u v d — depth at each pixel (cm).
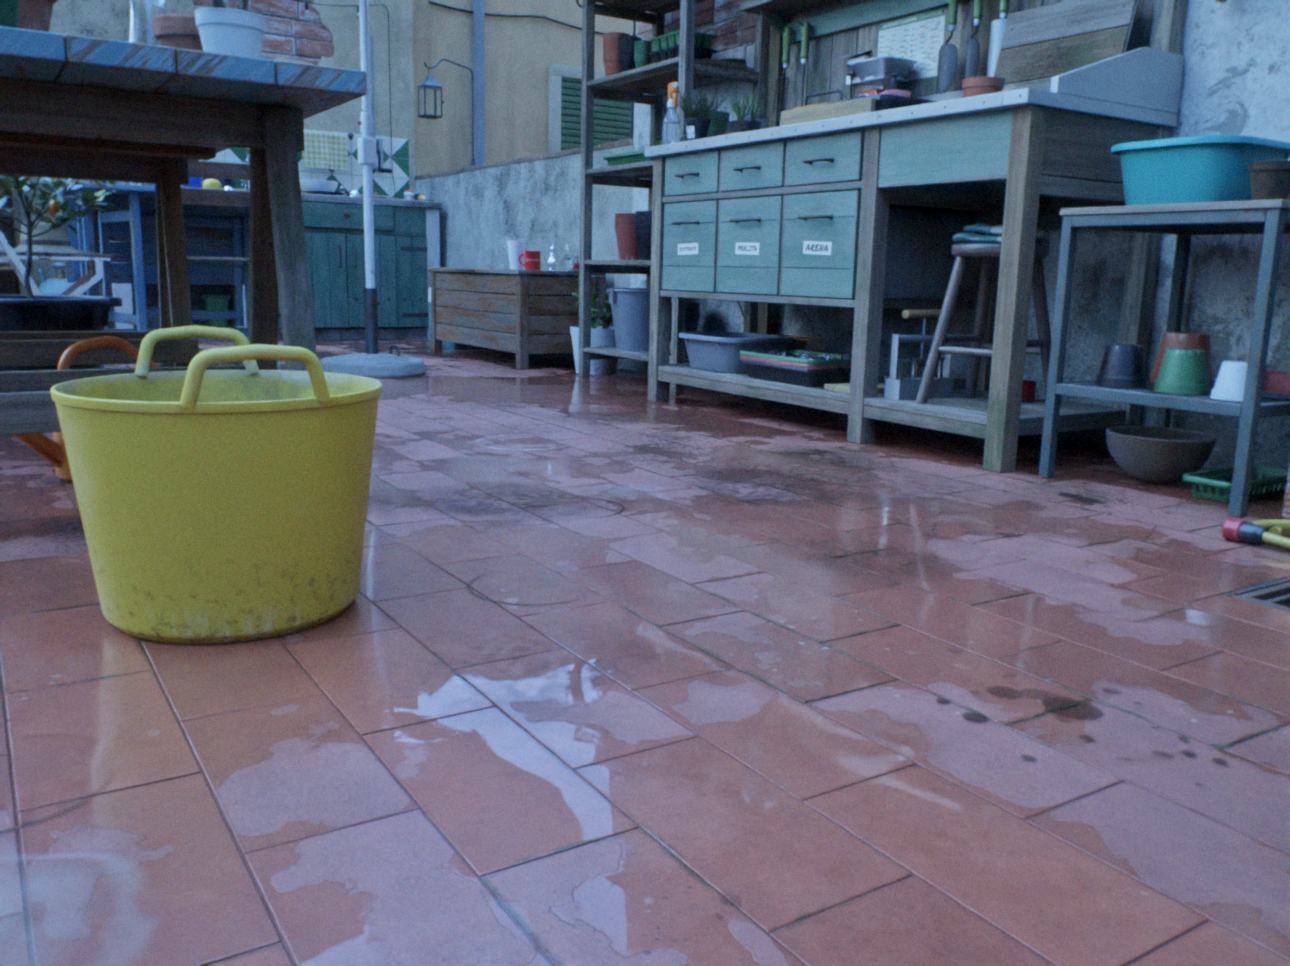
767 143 318.4
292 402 123.3
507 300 495.1
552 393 397.7
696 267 353.8
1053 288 304.1
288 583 129.6
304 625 133.3
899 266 302.8
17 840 84.4
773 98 388.7
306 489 128.0
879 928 75.7
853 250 291.4
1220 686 123.0
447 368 485.6
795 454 275.4
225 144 179.5
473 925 74.8
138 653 124.9
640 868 82.4
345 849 84.1
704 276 350.4
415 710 110.7
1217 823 91.6
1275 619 148.4
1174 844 88.0
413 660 124.8
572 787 95.1
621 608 146.0
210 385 154.1
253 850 83.8
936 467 261.3
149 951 71.1
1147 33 270.3
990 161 251.0
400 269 660.2
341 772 96.9
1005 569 170.6
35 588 148.3
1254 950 74.2
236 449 121.5
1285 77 247.1
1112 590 160.5
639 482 233.7
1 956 70.2
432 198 690.8
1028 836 88.7
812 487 232.9
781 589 156.7
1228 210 209.5
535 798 93.0
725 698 115.9
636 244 442.8
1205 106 263.1
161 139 174.4
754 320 414.5
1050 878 82.5
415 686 117.1
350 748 101.7
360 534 140.8
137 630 128.0
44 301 297.1
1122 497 230.4
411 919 75.3
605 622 140.0
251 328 197.8
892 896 79.6
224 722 106.8
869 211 284.6
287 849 83.8
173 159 272.1
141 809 89.5
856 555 176.9
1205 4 261.1
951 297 276.6
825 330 385.4
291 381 156.2
